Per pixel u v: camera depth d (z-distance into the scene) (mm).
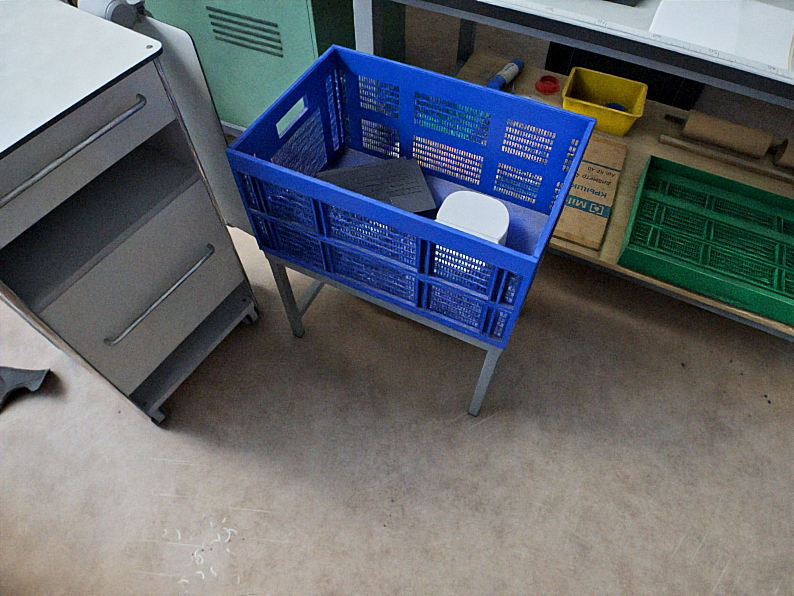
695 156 1631
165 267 1094
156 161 1061
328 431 1365
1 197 714
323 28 1451
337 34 1530
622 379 1448
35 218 791
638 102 1671
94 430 1361
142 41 829
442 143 1202
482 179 1233
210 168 1234
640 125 1714
